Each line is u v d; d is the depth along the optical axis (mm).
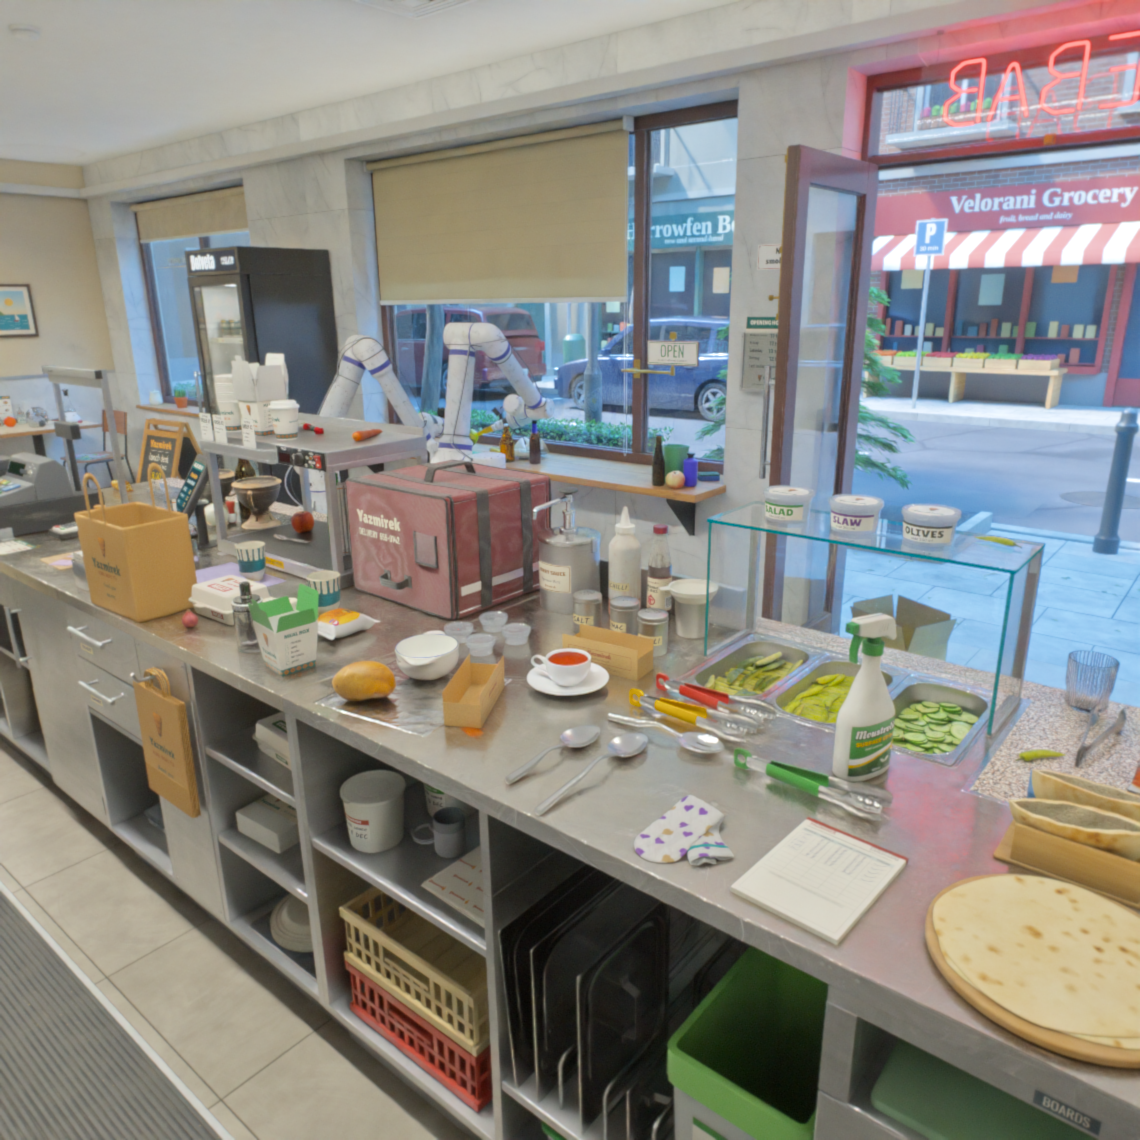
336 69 4270
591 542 2086
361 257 5253
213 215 6342
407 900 1606
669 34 3582
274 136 5399
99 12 3399
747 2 3348
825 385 3518
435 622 2079
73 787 2766
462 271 4866
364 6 3370
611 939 1613
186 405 7124
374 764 1892
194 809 2084
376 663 1665
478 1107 1648
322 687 1734
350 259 5211
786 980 1548
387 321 5415
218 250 4972
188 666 1975
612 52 3769
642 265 4144
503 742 1509
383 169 5088
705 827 1236
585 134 4115
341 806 1841
